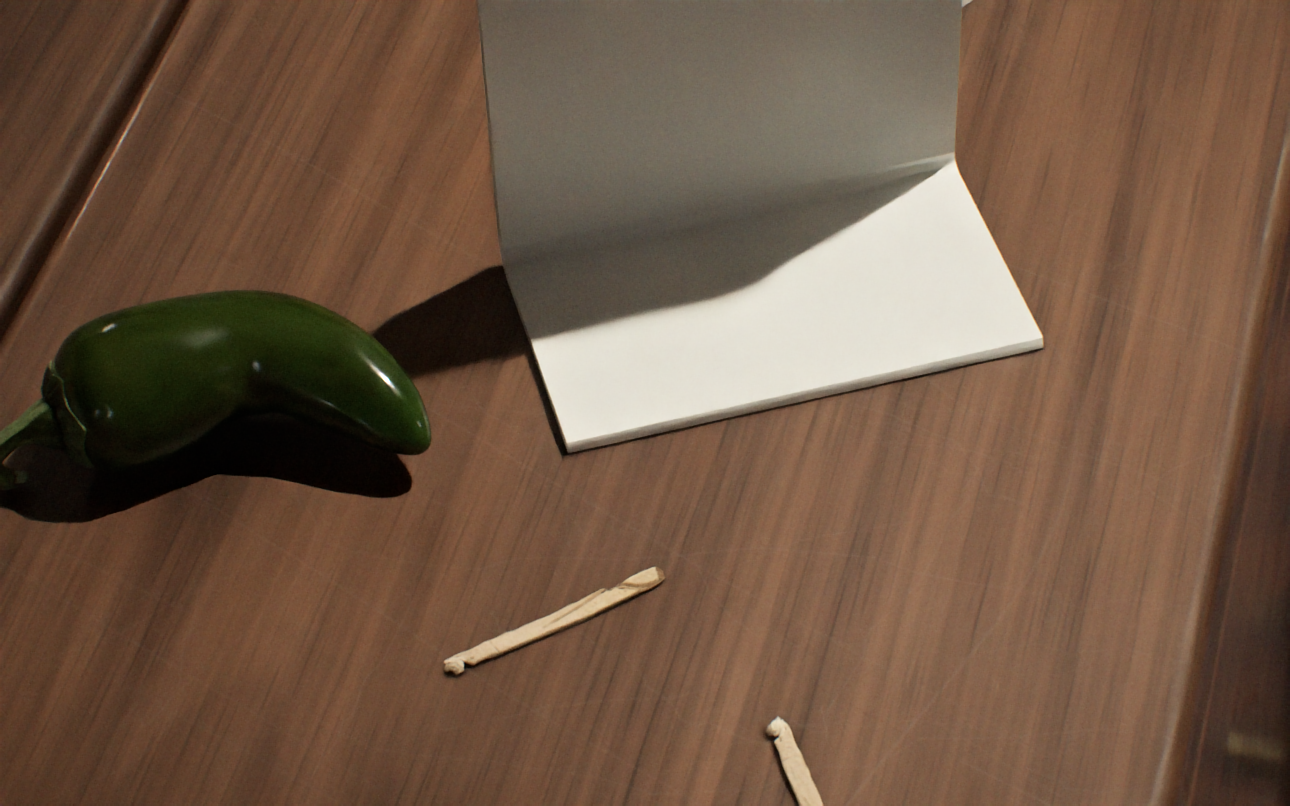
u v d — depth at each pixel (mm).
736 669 739
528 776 723
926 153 840
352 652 750
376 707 739
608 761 724
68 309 835
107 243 851
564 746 728
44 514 787
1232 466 773
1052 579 751
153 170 870
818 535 765
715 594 755
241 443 798
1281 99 858
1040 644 738
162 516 784
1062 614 744
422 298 829
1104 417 785
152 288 838
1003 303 809
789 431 789
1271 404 845
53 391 778
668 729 729
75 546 779
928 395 794
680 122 812
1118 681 730
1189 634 738
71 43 908
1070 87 867
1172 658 733
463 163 863
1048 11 889
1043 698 728
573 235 831
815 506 772
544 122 802
